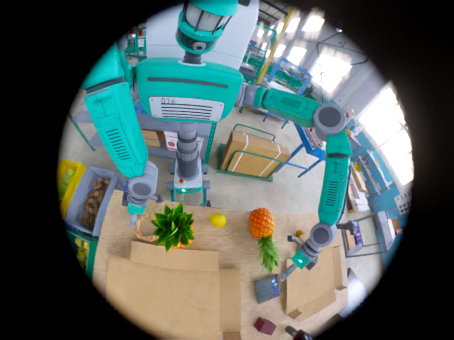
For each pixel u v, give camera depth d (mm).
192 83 328
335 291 436
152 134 1064
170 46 296
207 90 365
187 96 367
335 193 256
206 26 168
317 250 265
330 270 505
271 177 1723
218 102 416
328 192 273
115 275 237
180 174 920
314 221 660
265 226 437
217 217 452
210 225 478
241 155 1286
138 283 266
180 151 680
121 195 399
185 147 662
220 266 403
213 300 321
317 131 310
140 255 317
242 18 255
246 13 238
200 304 300
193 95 370
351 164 3476
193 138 644
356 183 2419
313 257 276
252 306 340
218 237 462
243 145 1157
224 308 310
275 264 410
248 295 364
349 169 240
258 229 441
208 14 133
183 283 326
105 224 316
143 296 247
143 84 279
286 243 534
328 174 279
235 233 492
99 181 761
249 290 377
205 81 333
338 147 255
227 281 371
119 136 152
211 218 455
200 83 335
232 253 444
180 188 897
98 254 249
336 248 588
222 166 1466
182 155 710
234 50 369
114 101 114
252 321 301
